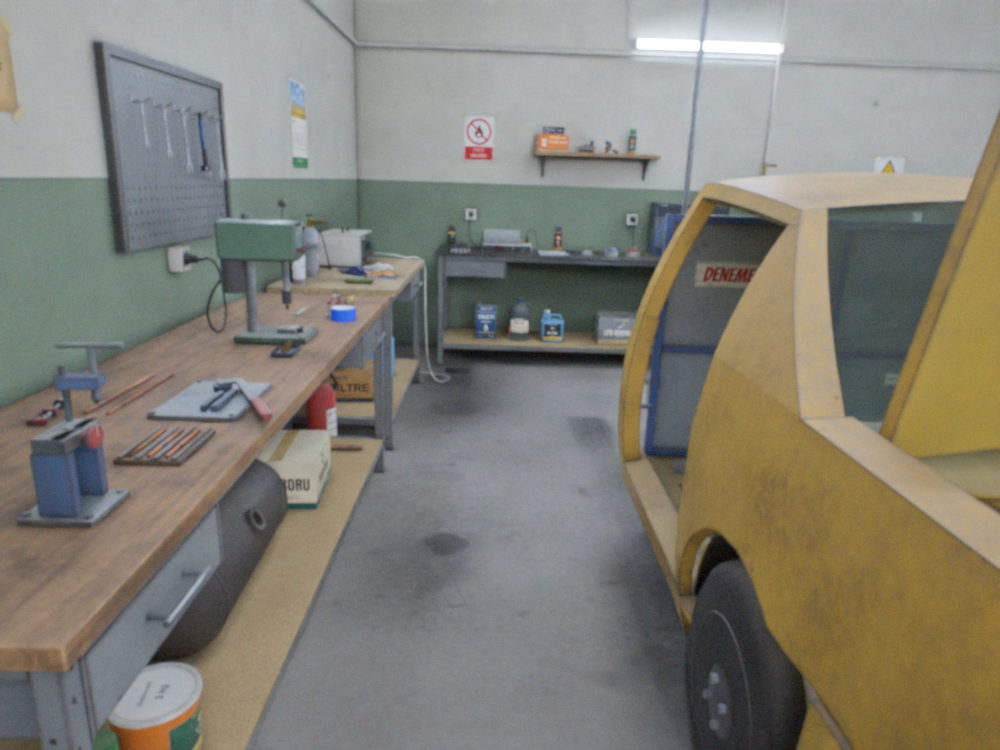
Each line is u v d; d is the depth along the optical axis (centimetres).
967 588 85.2
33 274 177.4
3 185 165.6
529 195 583.0
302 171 417.4
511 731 189.0
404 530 294.4
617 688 206.5
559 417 442.2
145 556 103.7
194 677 155.5
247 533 205.7
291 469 266.4
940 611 88.7
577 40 551.1
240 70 313.6
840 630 108.8
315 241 383.4
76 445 111.3
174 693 150.5
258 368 204.7
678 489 264.6
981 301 108.0
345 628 229.5
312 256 384.1
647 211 587.2
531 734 188.3
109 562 101.8
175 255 249.5
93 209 202.9
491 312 561.8
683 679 211.3
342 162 522.9
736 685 148.0
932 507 96.2
